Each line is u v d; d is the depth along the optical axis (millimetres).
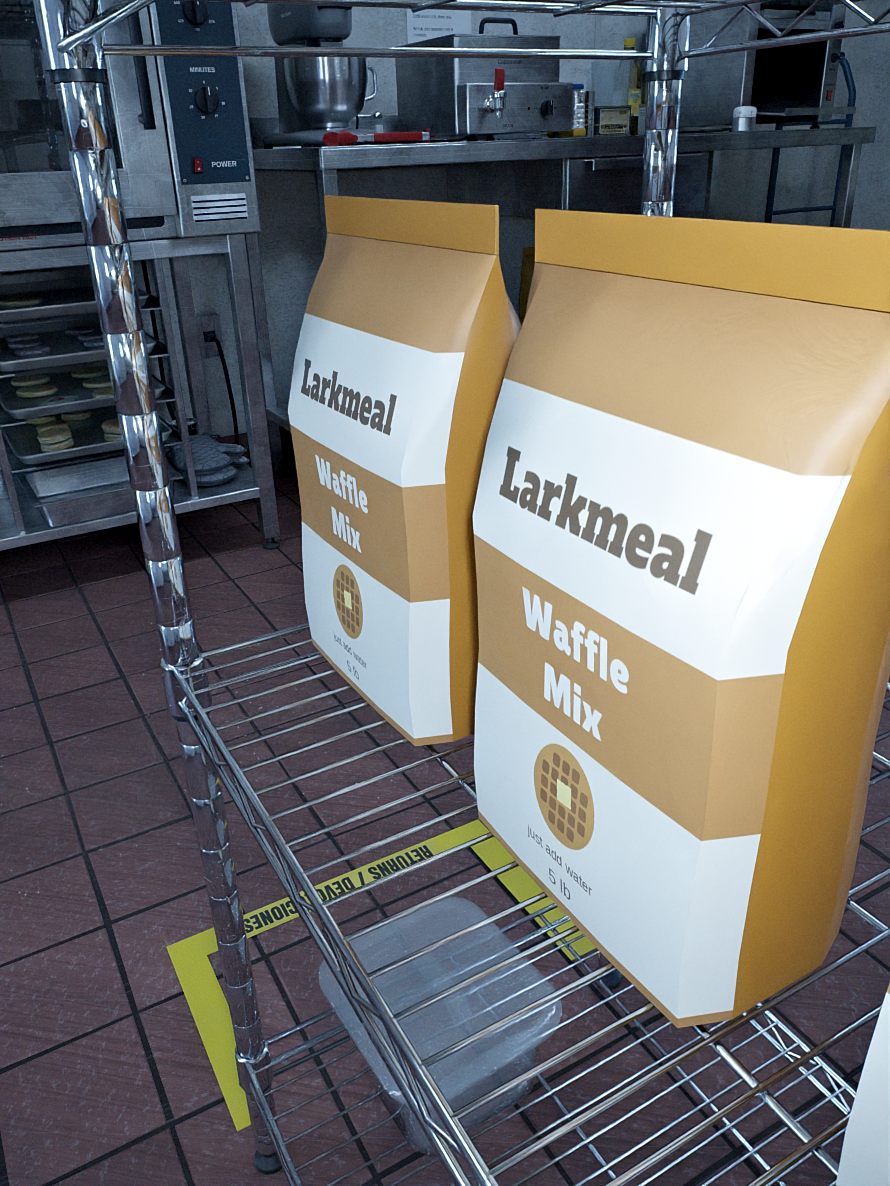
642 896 369
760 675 305
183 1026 1055
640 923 375
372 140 2087
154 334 2551
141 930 1186
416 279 491
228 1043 1030
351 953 416
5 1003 1091
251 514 2531
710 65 2709
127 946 1163
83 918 1209
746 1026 1029
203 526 2462
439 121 2232
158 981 1112
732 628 296
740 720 313
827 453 276
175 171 1833
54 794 1446
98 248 533
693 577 309
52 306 1895
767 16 2580
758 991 381
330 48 563
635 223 351
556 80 2255
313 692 1691
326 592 615
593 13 639
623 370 347
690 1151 743
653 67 675
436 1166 900
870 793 1384
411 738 558
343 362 536
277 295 2743
